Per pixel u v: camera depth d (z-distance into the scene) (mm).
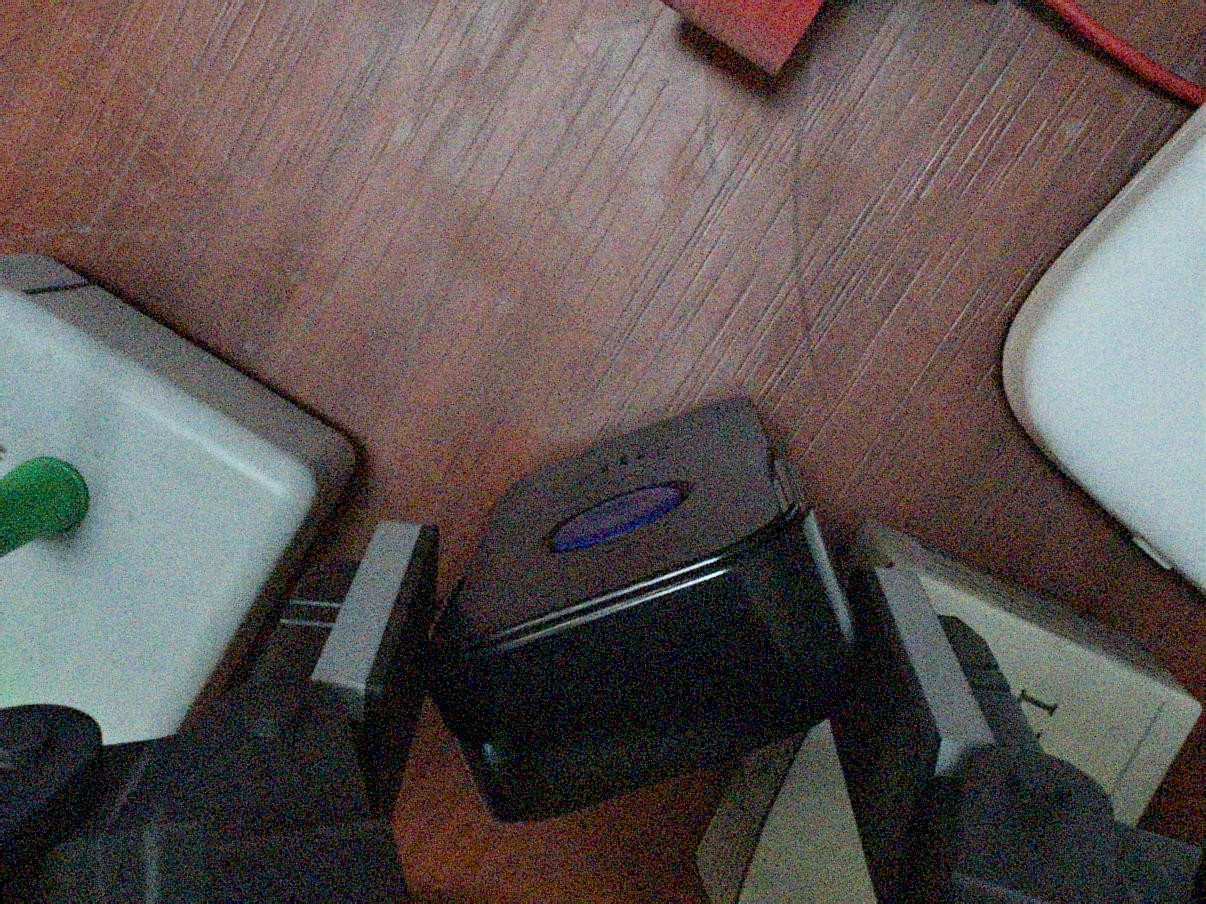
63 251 204
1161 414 177
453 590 146
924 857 117
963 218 196
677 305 201
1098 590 207
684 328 202
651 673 121
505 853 222
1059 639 179
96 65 198
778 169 196
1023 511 205
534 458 207
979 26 190
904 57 192
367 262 202
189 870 102
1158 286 173
